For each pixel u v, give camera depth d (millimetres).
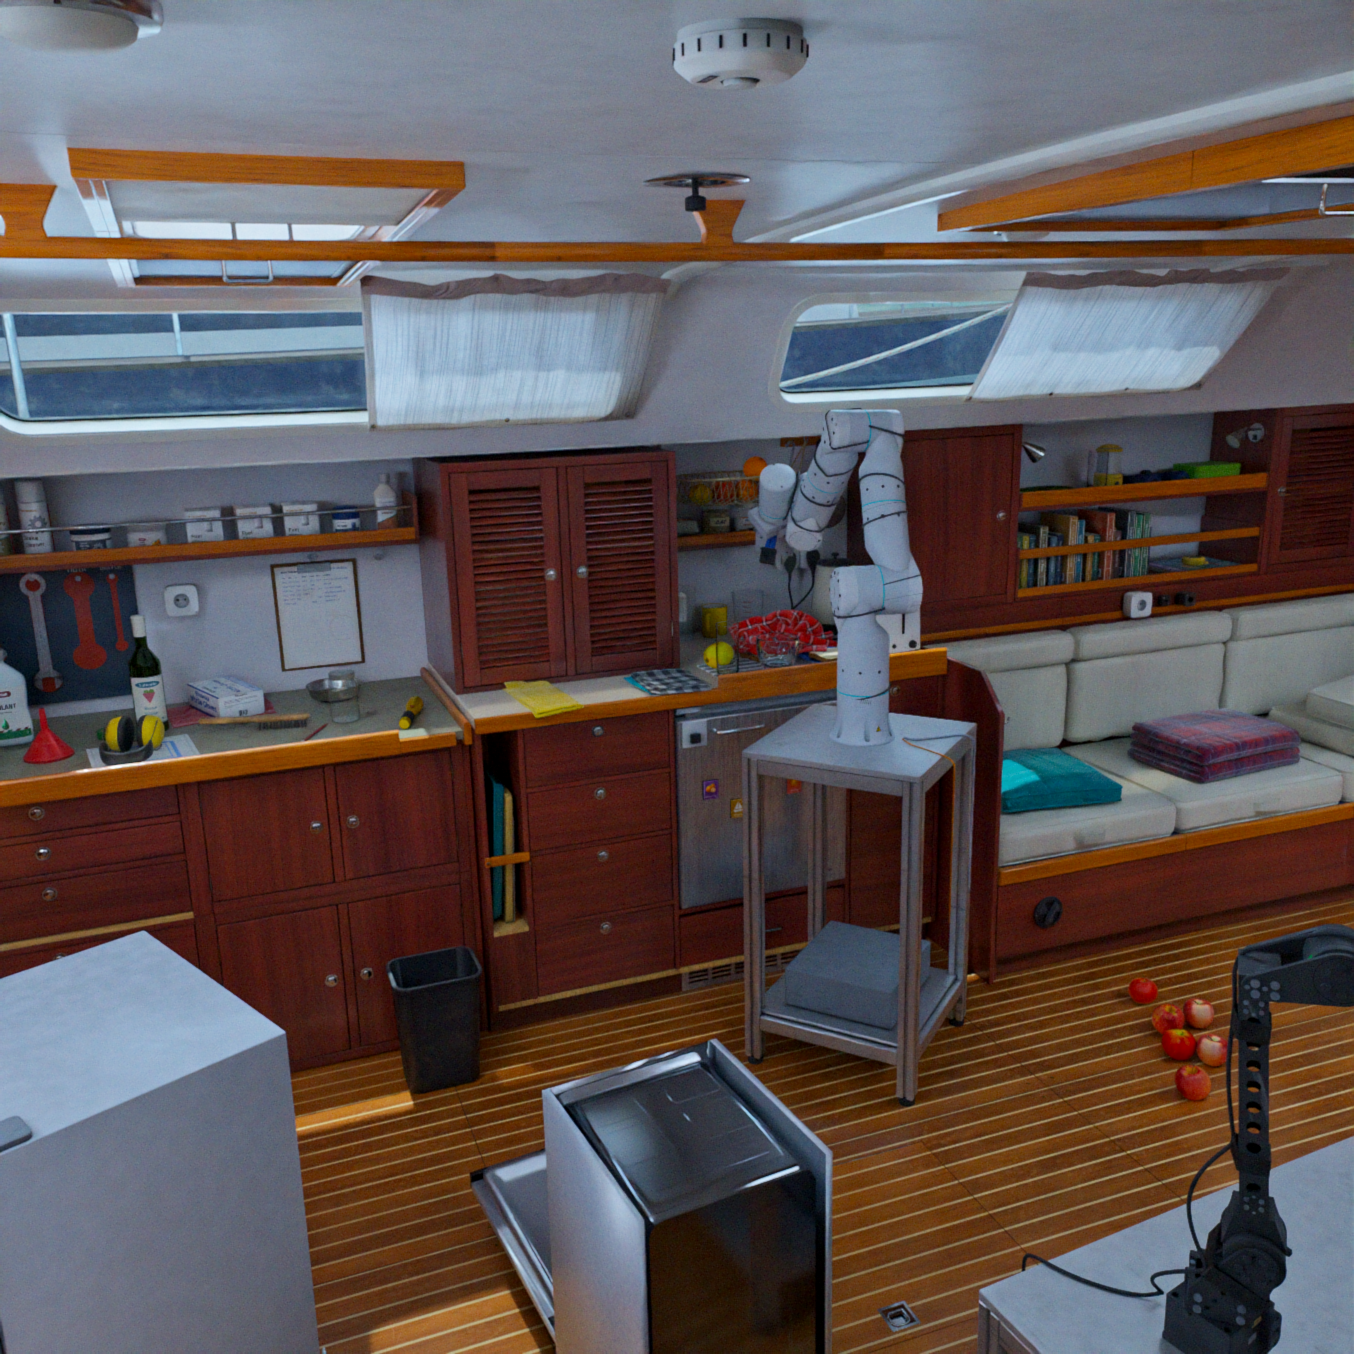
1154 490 4175
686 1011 3504
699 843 3445
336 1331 2413
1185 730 3995
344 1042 3291
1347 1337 1630
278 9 919
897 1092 3052
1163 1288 1713
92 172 1497
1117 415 3975
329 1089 3186
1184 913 3816
